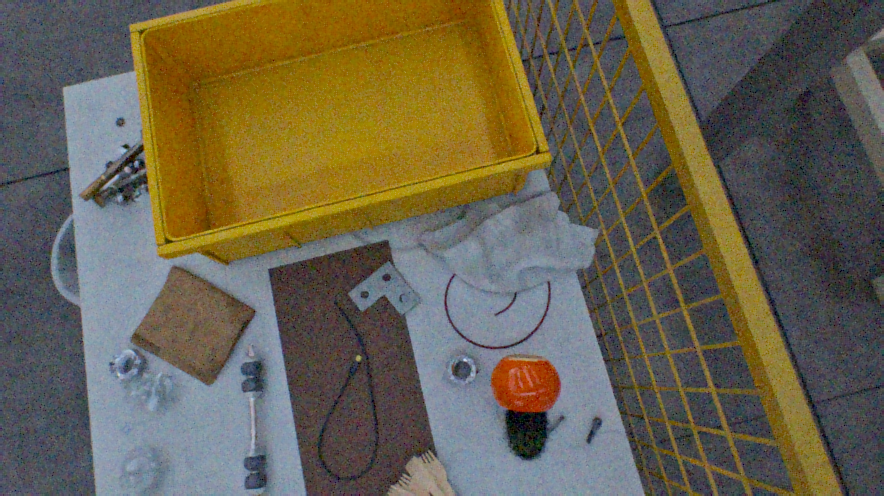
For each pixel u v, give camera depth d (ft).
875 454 5.238
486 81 3.460
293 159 3.376
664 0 6.491
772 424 1.728
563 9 6.507
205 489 2.956
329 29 3.353
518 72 2.870
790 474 1.695
